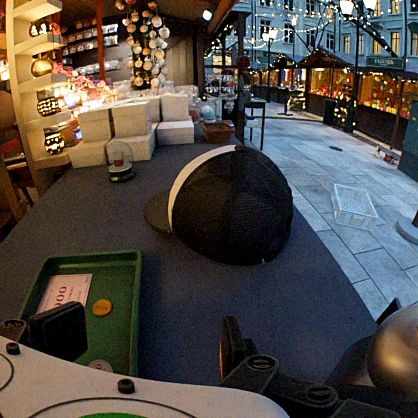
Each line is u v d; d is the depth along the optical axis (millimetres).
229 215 258
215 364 184
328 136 5015
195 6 1968
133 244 335
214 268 293
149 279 277
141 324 221
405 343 60
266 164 291
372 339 79
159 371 176
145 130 683
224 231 264
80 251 318
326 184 2588
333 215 1998
